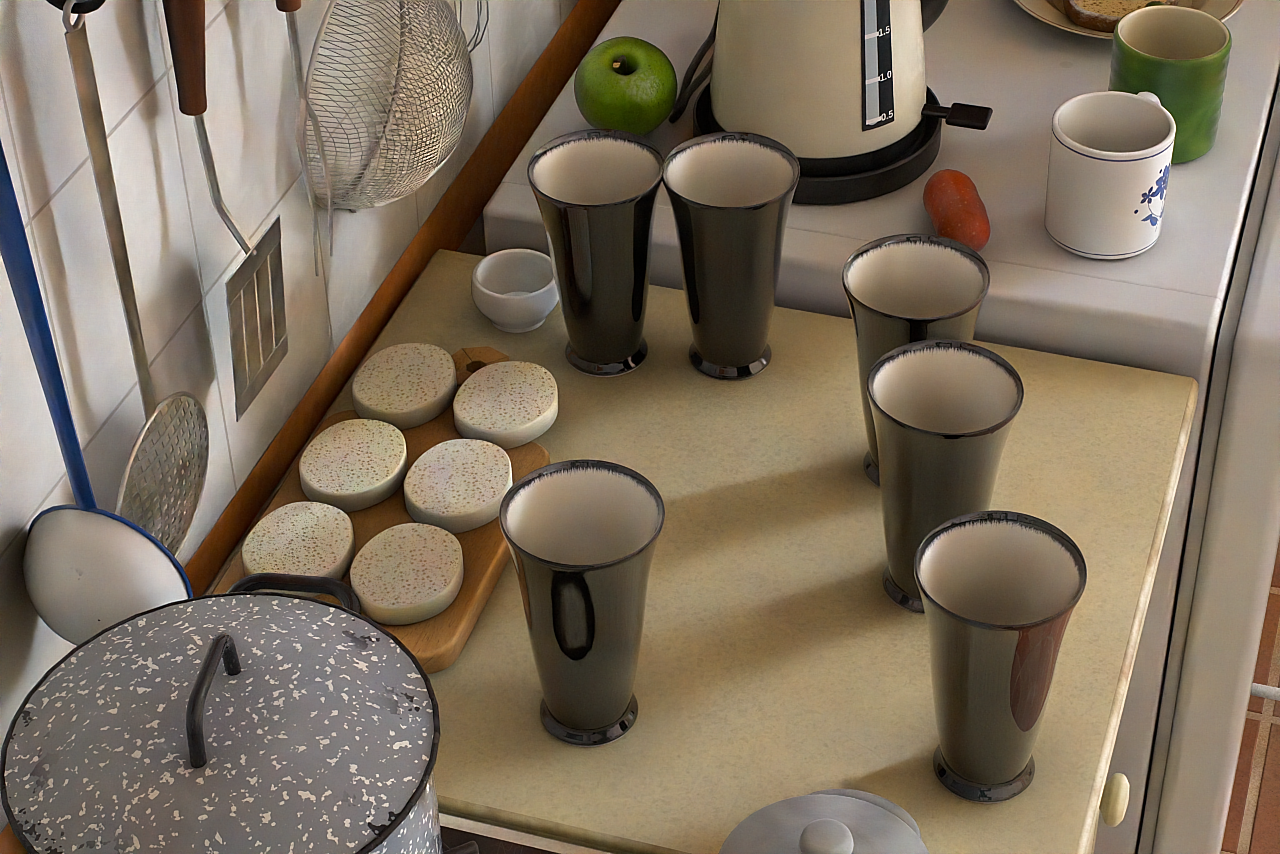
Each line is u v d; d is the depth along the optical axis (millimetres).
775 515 1524
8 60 1175
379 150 1630
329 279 1600
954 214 1664
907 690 1403
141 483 1392
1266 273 1667
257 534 1470
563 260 1578
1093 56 1888
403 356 1605
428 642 1416
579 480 1339
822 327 1674
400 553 1454
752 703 1397
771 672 1416
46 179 1229
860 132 1716
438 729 1068
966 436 1346
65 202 1252
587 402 1616
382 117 1637
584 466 1336
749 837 1177
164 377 1396
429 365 1597
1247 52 1888
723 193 1608
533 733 1383
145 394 1314
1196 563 1752
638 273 1589
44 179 1227
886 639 1436
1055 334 1654
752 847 1170
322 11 1514
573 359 1643
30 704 1085
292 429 1604
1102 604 1455
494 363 1597
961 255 1486
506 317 1657
